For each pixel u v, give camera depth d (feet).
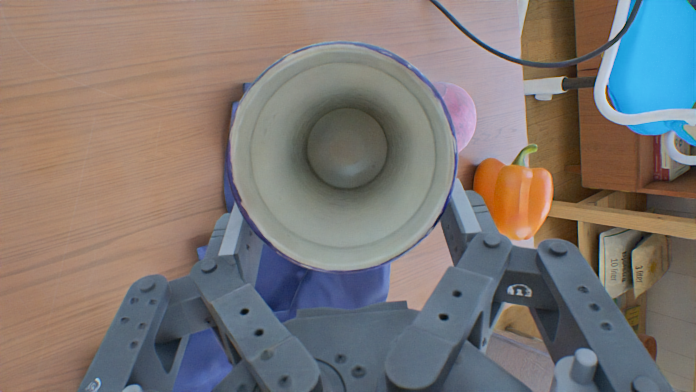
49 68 0.980
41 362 1.039
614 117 3.001
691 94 3.510
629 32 3.002
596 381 0.361
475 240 0.487
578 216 5.196
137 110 1.087
